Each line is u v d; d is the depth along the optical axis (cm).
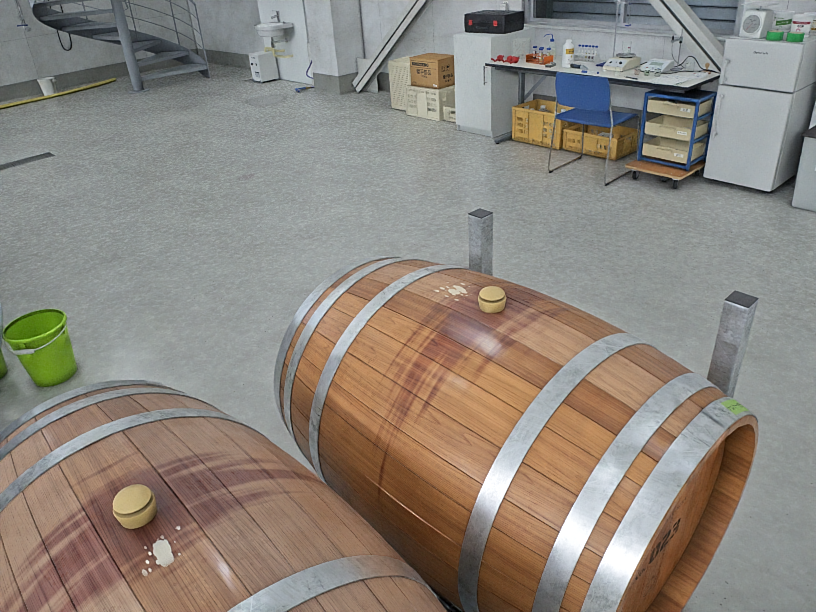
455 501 110.2
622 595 93.9
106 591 77.6
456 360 119.8
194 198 503.1
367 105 744.1
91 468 96.5
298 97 811.8
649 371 112.3
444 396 116.6
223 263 394.2
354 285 150.5
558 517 99.8
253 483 96.3
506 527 104.1
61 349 287.1
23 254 430.0
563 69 497.4
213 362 300.0
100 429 105.6
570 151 542.6
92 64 1040.6
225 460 100.6
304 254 397.5
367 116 697.2
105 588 77.9
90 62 1037.4
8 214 504.5
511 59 535.8
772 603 174.6
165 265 397.7
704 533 138.2
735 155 434.5
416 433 117.3
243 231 436.7
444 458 112.5
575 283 342.5
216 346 312.0
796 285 325.1
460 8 665.6
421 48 731.4
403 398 121.4
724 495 135.7
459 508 109.6
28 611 79.4
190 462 97.9
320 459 141.5
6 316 353.8
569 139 539.4
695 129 432.8
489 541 106.0
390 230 420.8
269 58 910.4
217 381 286.5
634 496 96.4
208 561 80.2
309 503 97.1
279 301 347.2
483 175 503.0
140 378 292.4
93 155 641.4
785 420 238.8
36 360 281.1
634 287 334.6
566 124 543.7
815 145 386.0
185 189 524.1
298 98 806.4
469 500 108.4
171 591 76.6
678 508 119.9
